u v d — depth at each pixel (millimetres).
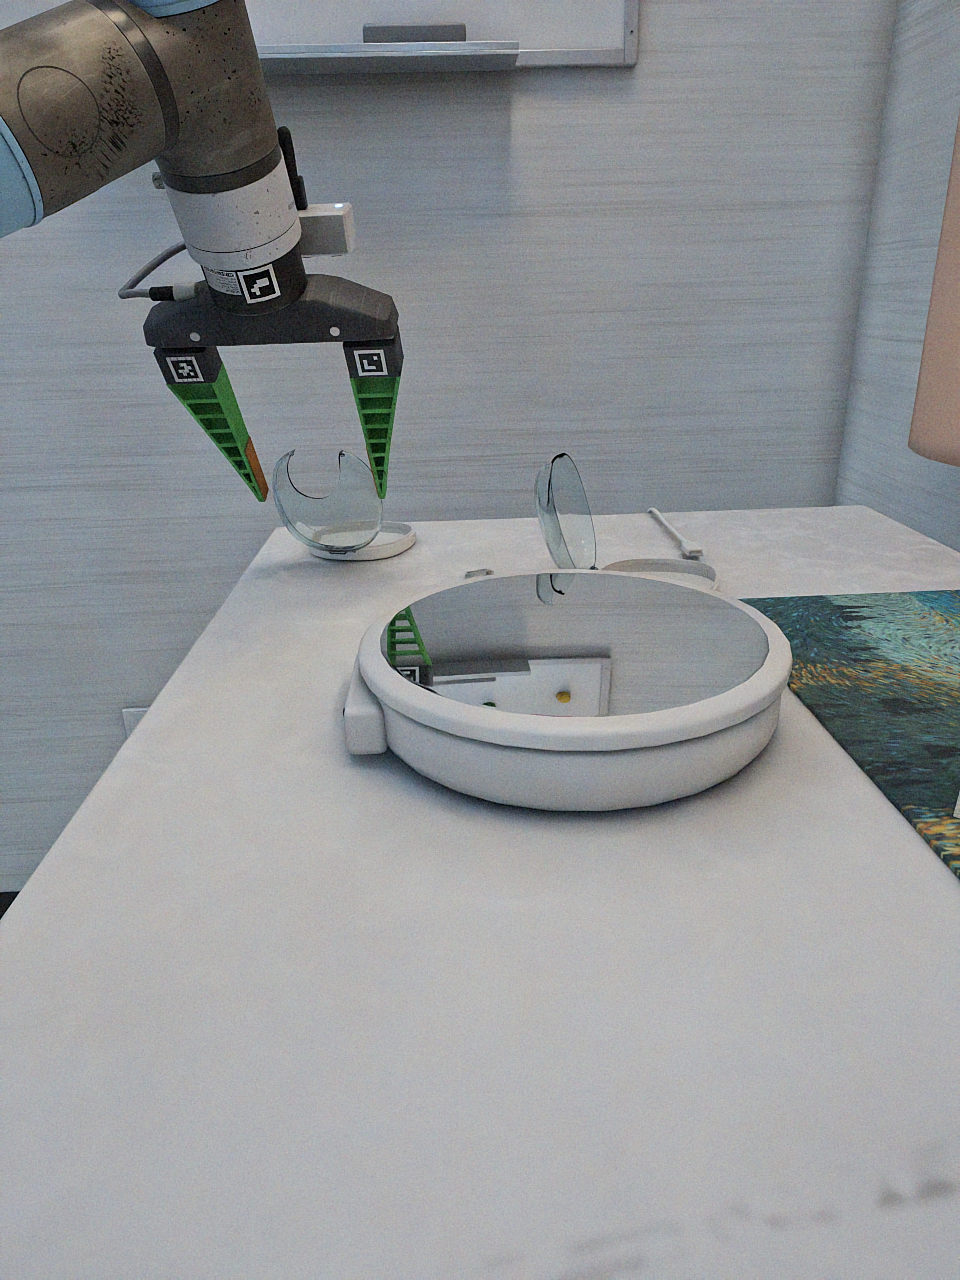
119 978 266
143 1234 193
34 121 340
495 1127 215
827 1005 249
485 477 1161
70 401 1099
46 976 267
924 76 935
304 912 292
